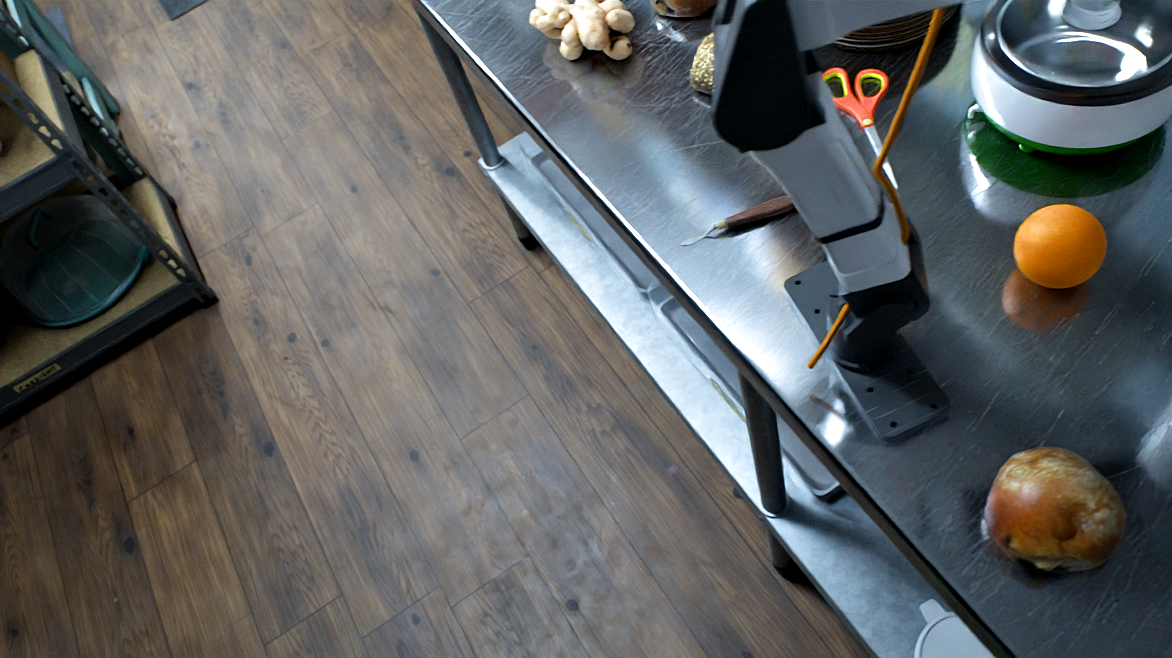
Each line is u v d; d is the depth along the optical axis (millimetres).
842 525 1447
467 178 2491
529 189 1998
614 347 2087
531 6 1325
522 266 2278
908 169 1014
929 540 792
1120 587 739
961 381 865
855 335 819
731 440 1569
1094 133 912
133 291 2371
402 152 2607
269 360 2297
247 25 3136
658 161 1104
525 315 2193
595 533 1853
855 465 844
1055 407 831
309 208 2567
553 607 1790
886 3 554
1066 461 747
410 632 1827
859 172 694
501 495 1947
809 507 1475
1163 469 781
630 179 1099
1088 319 870
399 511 1981
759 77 581
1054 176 966
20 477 2272
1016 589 756
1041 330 875
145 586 2022
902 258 749
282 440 2154
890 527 813
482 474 1985
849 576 1402
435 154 2572
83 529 2143
